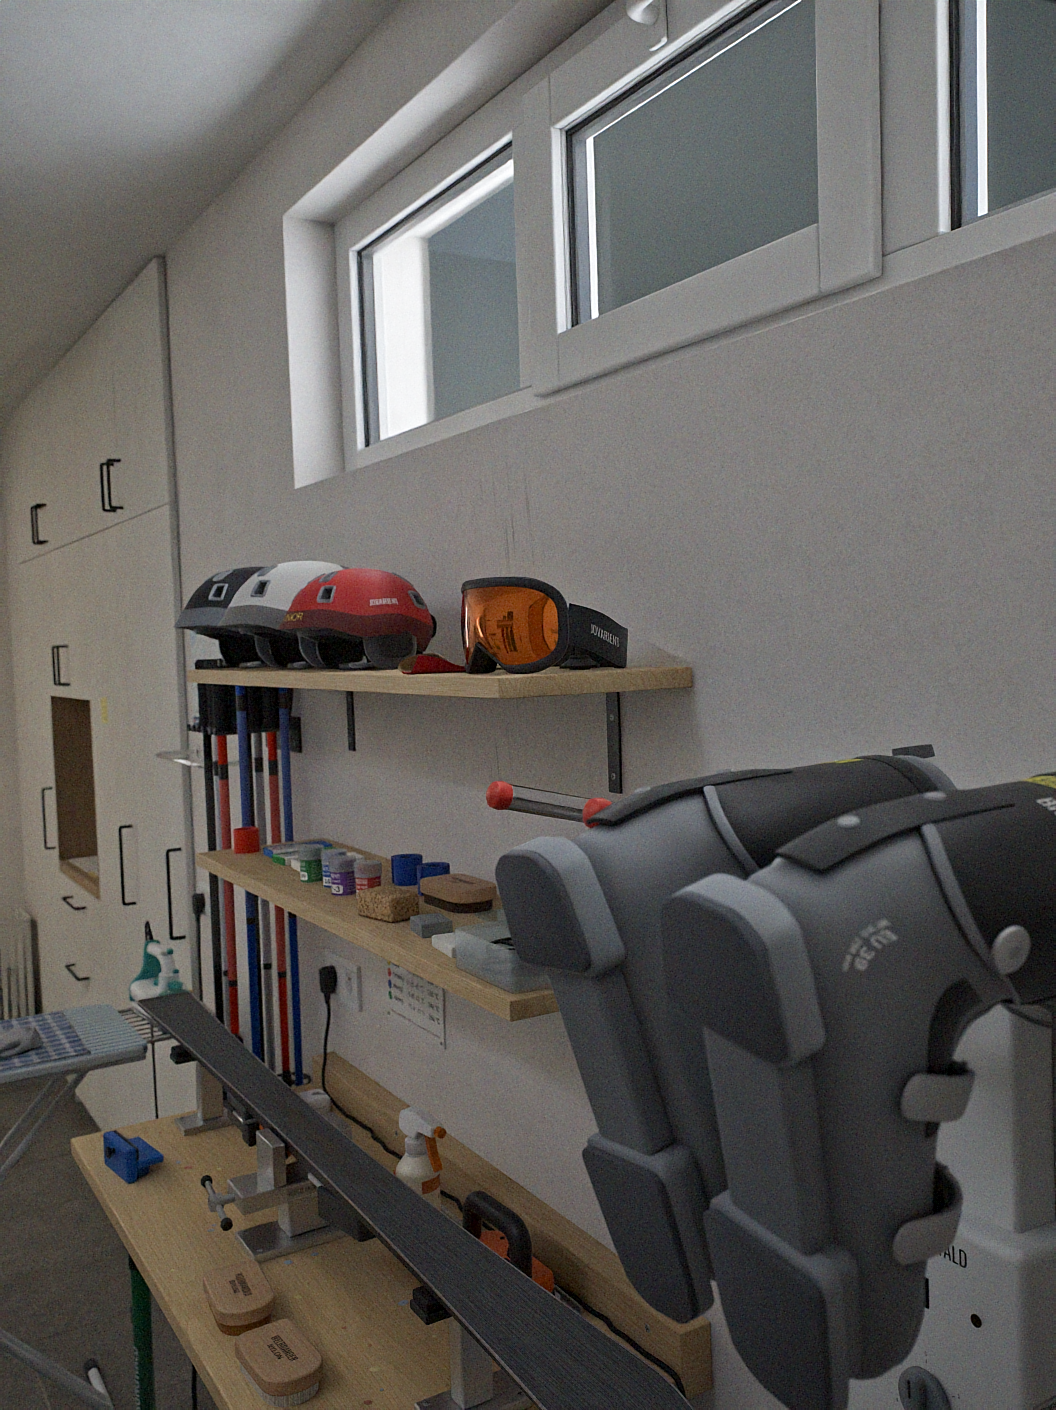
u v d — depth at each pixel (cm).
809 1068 58.5
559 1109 161.9
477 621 129.4
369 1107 206.1
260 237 240.3
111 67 201.8
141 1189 186.3
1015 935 60.9
